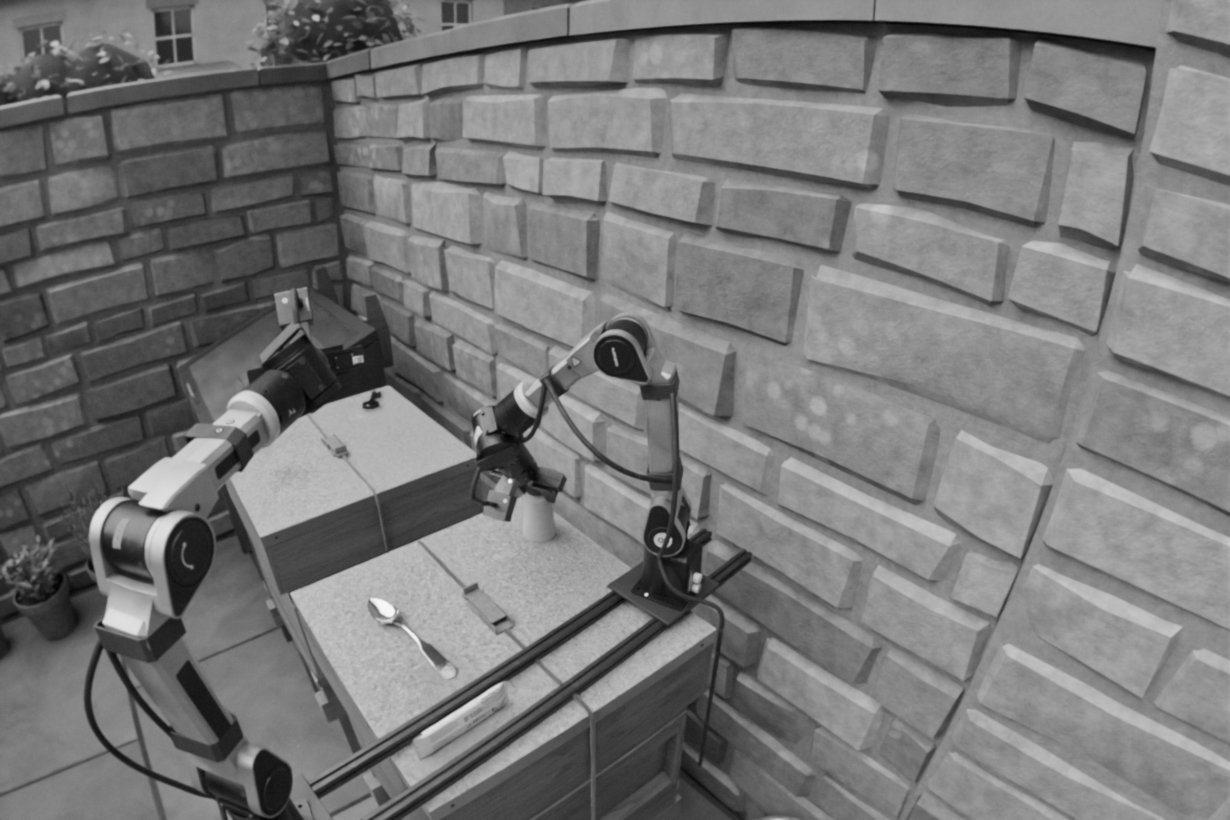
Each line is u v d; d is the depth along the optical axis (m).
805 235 0.944
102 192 1.766
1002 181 0.706
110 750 0.485
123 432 2.083
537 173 1.384
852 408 0.981
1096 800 0.777
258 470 1.374
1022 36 0.630
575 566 1.136
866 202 0.867
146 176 1.848
